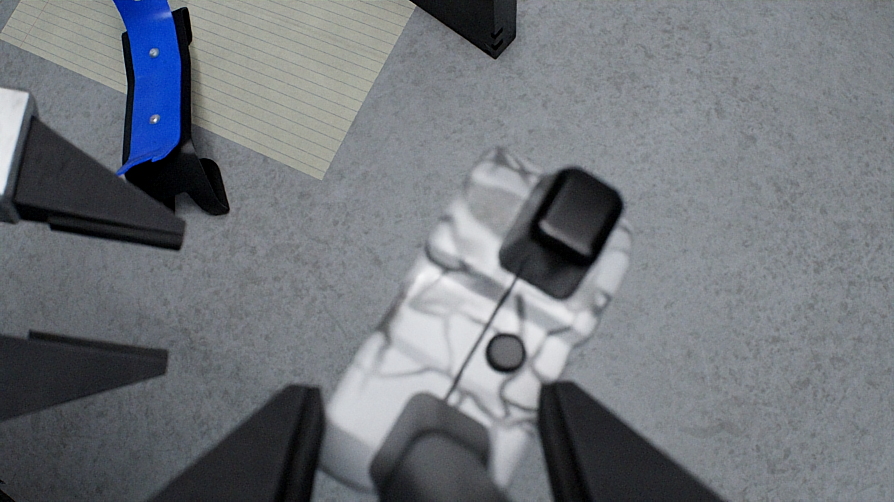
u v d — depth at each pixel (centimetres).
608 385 39.8
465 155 43.3
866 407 38.1
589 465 8.3
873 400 38.2
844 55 42.9
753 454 38.2
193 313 42.5
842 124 41.9
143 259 43.5
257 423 9.1
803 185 41.3
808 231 40.7
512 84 44.1
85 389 12.4
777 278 40.2
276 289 42.4
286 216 43.4
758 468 38.0
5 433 41.8
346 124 44.3
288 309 42.1
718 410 38.9
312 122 44.6
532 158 42.9
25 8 49.0
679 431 38.9
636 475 8.1
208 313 42.4
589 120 43.2
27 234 44.7
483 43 43.6
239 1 47.0
